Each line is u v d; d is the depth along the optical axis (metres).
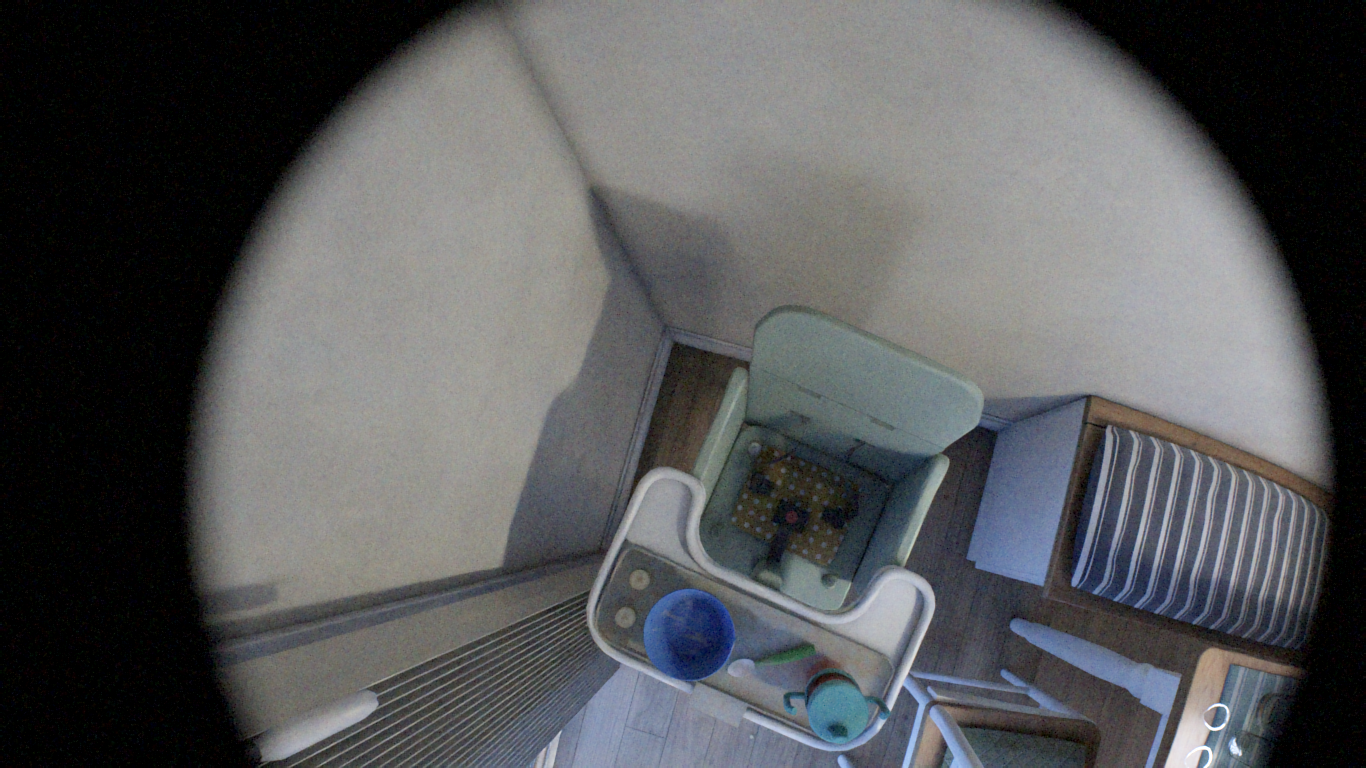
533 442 0.837
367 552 0.512
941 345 1.018
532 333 0.736
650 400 1.413
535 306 0.722
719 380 1.477
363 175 0.369
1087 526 0.968
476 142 0.490
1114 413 1.012
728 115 0.543
